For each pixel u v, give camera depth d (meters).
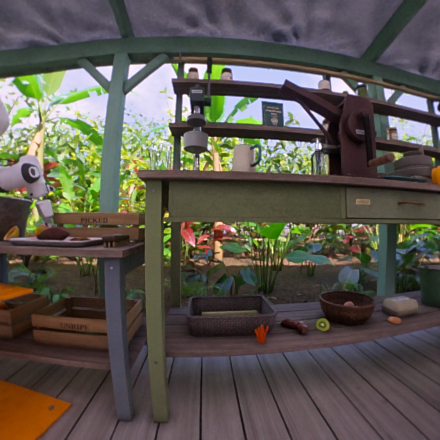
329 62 1.392
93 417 0.635
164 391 0.656
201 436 0.613
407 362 0.915
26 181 0.741
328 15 1.219
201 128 1.105
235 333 0.836
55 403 0.654
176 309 1.114
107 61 1.463
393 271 1.382
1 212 0.797
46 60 1.226
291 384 0.869
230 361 1.063
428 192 0.759
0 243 0.681
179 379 0.908
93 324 0.775
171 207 0.678
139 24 1.312
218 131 1.143
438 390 0.703
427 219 0.815
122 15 1.141
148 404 0.738
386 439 0.540
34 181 0.785
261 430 0.630
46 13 1.119
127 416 0.642
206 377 0.930
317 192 0.718
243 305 1.077
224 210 0.691
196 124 0.952
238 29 1.370
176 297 1.157
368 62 1.422
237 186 0.696
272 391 0.831
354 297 1.049
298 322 0.876
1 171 0.700
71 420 0.605
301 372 0.950
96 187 3.973
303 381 0.883
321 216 0.717
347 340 0.764
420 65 1.496
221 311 1.063
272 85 1.131
